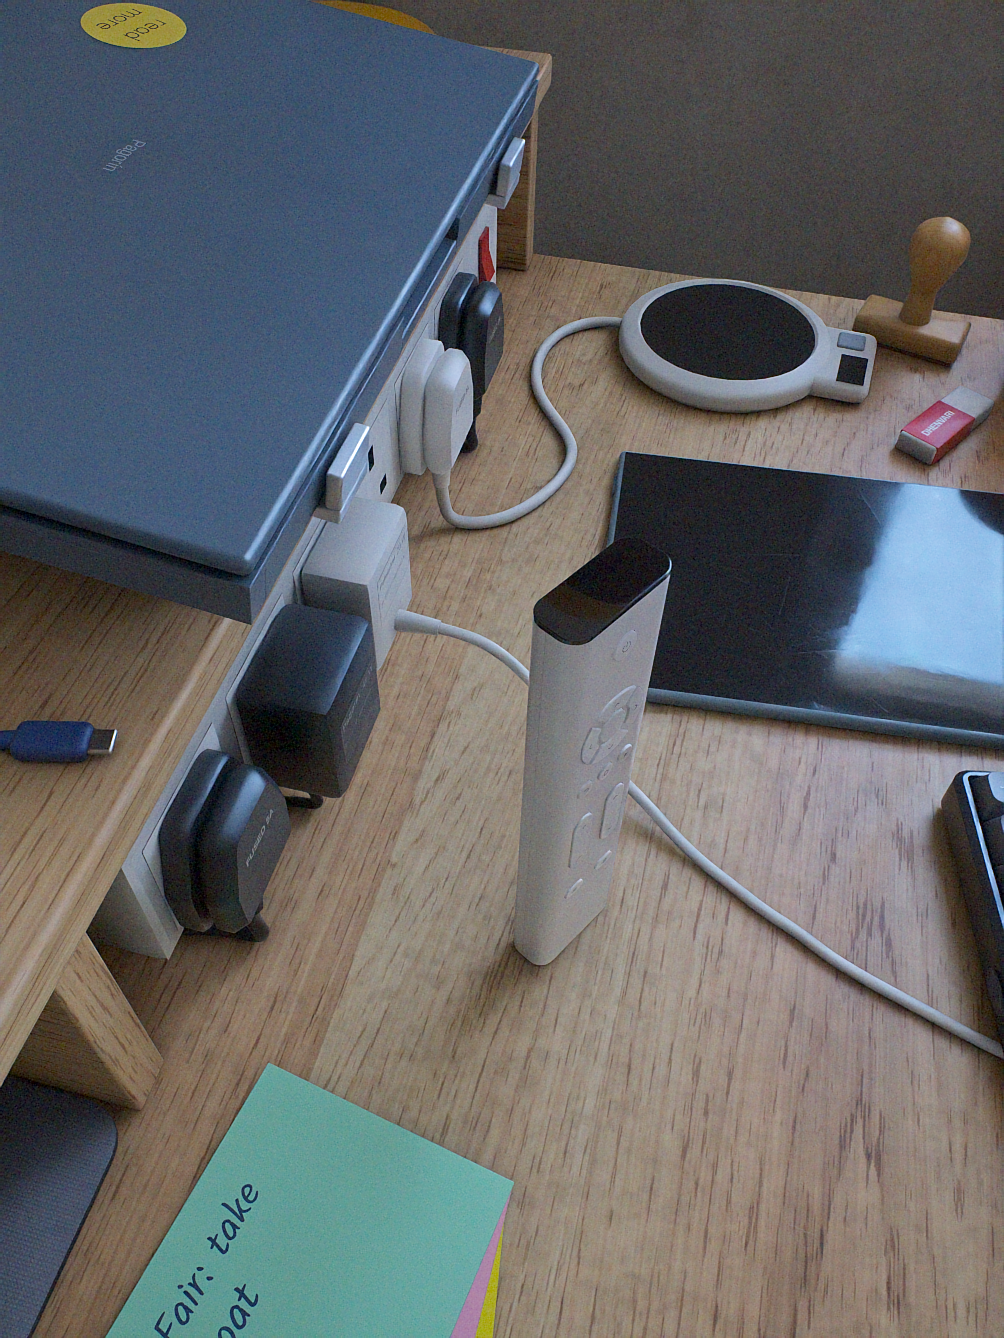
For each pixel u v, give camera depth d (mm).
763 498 539
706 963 387
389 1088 357
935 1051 367
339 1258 321
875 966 387
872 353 614
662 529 524
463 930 394
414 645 484
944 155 897
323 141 378
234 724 351
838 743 451
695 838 421
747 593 496
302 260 332
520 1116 352
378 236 346
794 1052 366
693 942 392
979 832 398
